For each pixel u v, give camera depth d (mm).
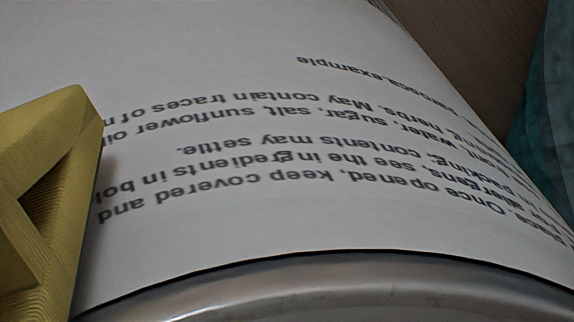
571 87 193
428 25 204
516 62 209
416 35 204
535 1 206
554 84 194
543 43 196
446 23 204
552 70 194
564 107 194
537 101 197
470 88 210
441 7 203
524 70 210
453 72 208
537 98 197
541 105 196
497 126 213
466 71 208
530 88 198
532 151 198
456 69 208
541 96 196
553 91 195
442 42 206
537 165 198
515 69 210
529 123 198
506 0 205
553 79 194
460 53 207
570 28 191
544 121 196
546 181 198
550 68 194
